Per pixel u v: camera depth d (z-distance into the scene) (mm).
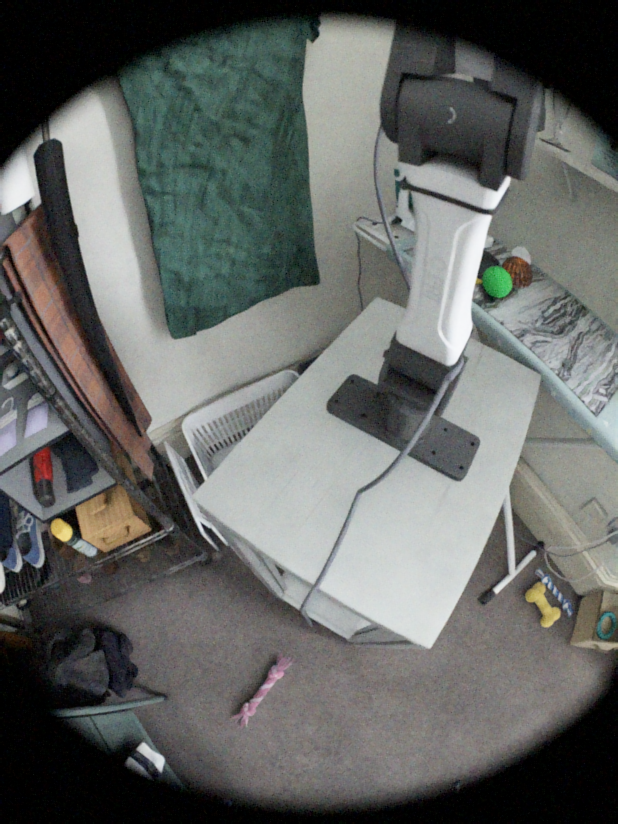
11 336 323
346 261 1175
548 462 1049
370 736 802
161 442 1283
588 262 636
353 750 770
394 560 369
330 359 540
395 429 430
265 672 953
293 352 1372
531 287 692
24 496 565
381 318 596
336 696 902
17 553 750
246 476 430
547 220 681
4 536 433
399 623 327
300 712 866
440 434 451
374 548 378
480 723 784
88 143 476
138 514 804
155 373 1077
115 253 729
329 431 467
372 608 338
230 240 815
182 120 515
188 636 1013
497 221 826
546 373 542
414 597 343
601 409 491
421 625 324
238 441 1462
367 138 830
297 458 445
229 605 1091
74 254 400
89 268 711
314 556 374
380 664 968
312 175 860
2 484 489
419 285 279
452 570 358
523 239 783
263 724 832
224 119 549
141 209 687
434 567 362
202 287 849
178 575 1144
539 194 655
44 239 397
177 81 426
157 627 1021
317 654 995
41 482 609
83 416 608
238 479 428
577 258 660
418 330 323
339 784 677
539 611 1018
